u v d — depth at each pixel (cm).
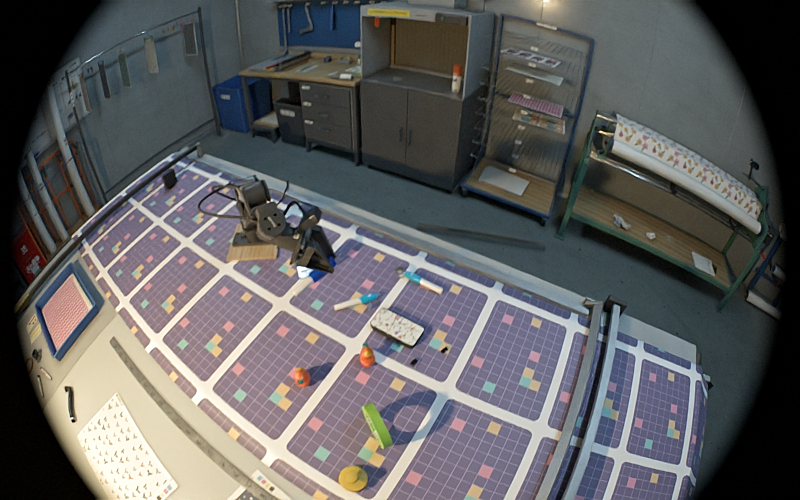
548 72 251.7
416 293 120.9
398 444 84.3
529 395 93.8
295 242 81.1
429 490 74.8
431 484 76.1
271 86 413.2
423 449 83.3
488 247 264.7
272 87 413.6
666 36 168.6
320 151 361.8
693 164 188.3
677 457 69.7
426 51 278.6
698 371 91.2
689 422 77.6
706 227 239.2
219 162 182.8
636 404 87.2
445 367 101.3
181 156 175.8
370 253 133.6
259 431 84.1
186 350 99.9
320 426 87.0
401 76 280.2
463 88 239.8
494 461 80.0
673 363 95.9
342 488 74.6
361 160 348.2
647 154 203.0
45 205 204.7
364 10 230.5
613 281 241.2
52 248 223.8
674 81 188.7
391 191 311.4
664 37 170.5
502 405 92.0
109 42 214.6
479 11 230.8
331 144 338.6
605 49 210.2
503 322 112.6
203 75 361.3
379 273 126.8
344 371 99.7
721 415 145.0
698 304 220.7
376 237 139.8
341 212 148.1
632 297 229.5
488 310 116.1
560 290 122.1
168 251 131.9
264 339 105.8
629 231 245.8
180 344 101.3
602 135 259.5
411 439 85.4
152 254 130.4
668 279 241.9
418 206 297.2
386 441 76.8
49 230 229.0
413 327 108.8
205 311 111.8
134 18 226.6
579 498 68.6
